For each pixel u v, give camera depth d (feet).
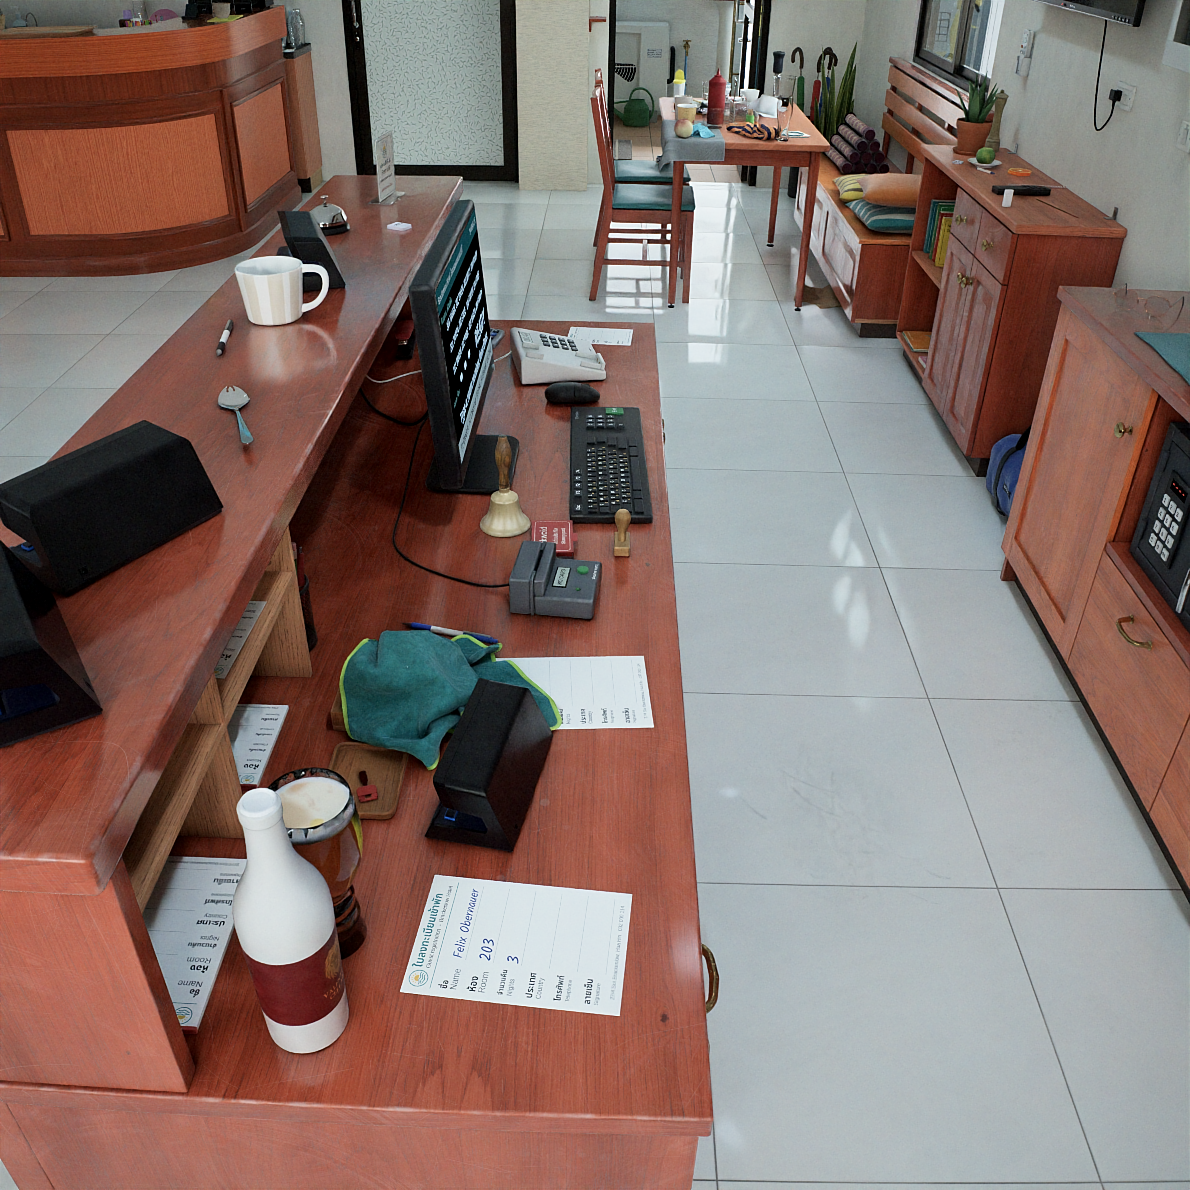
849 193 15.993
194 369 4.732
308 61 21.770
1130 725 7.308
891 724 8.282
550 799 4.054
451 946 3.478
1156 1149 5.415
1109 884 6.938
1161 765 6.868
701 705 8.451
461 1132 3.088
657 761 4.237
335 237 6.530
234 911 2.870
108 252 17.402
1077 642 8.196
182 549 3.450
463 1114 3.006
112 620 3.114
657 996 3.333
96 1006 2.807
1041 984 6.289
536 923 3.562
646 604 5.157
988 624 9.426
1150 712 7.036
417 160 23.201
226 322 5.244
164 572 3.334
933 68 16.826
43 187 16.829
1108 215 10.604
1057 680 8.762
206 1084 3.051
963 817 7.451
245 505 3.698
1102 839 7.275
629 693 4.586
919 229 13.941
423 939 3.500
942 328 12.481
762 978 6.329
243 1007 3.272
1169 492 6.998
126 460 3.377
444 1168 3.205
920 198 13.722
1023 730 8.234
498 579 5.325
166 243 17.625
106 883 2.435
